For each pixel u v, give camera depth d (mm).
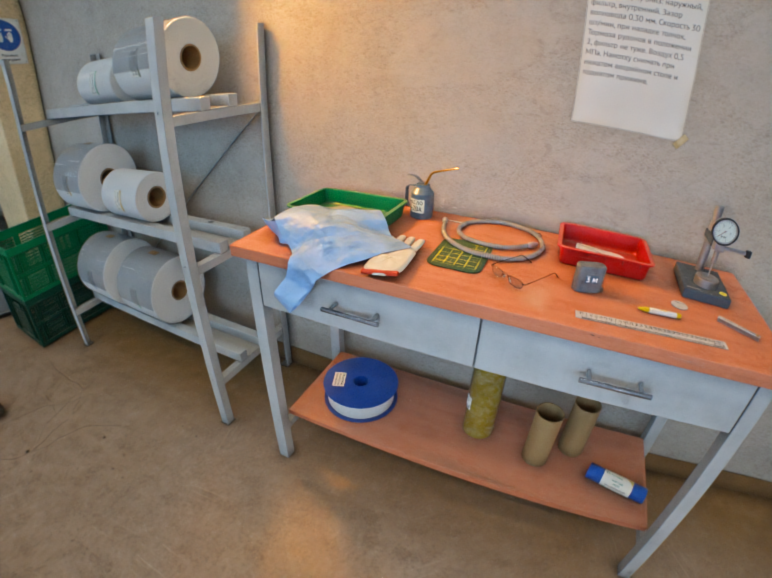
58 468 1262
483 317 799
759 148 817
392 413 1362
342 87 1234
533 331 767
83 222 1964
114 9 1460
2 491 1136
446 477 1379
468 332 865
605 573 1031
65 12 1592
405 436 1275
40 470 1239
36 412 1483
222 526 1168
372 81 1187
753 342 678
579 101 976
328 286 974
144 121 1668
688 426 1222
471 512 1254
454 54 1056
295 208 1027
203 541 1114
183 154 1649
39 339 1857
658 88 875
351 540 1162
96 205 1549
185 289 1712
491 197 1198
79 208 1666
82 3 1521
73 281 1977
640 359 724
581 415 1115
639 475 1111
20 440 1340
